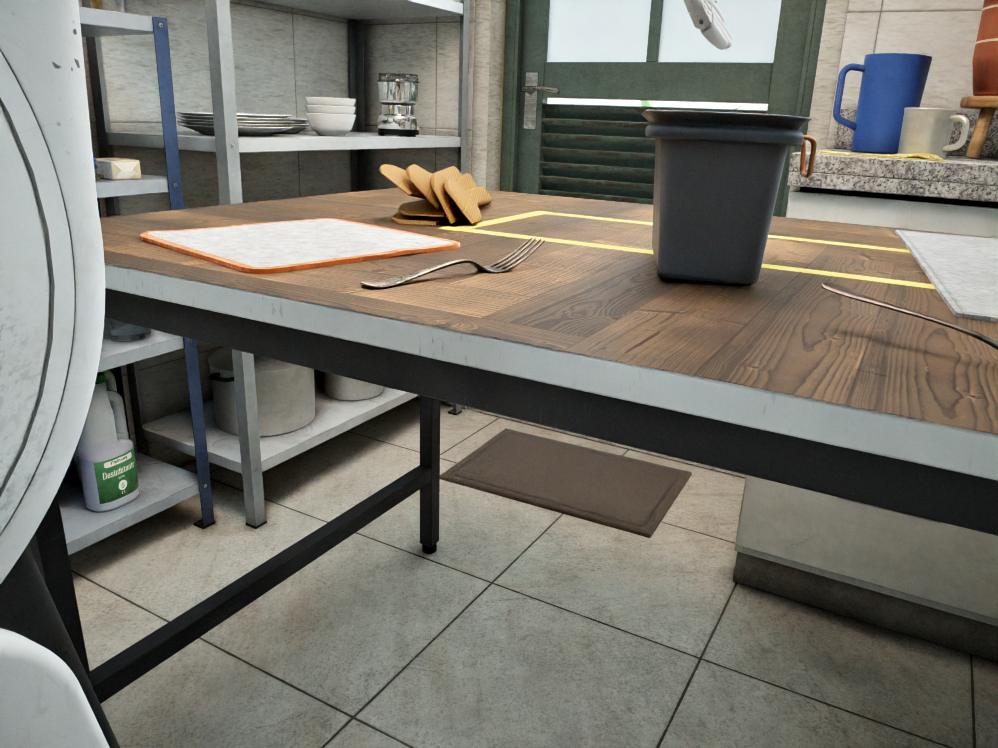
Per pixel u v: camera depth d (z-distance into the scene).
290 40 2.115
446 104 2.266
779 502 1.471
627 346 0.462
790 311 0.567
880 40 1.677
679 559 1.709
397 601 1.524
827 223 1.120
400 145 1.971
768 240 0.923
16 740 0.177
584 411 0.463
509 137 2.294
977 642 1.408
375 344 0.519
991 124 1.596
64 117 0.128
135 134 1.619
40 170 0.126
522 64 2.238
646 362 0.432
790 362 0.443
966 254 0.855
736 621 1.500
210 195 1.982
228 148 1.494
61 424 0.138
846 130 1.737
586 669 1.354
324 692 1.275
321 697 1.264
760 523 1.502
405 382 0.528
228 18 1.435
